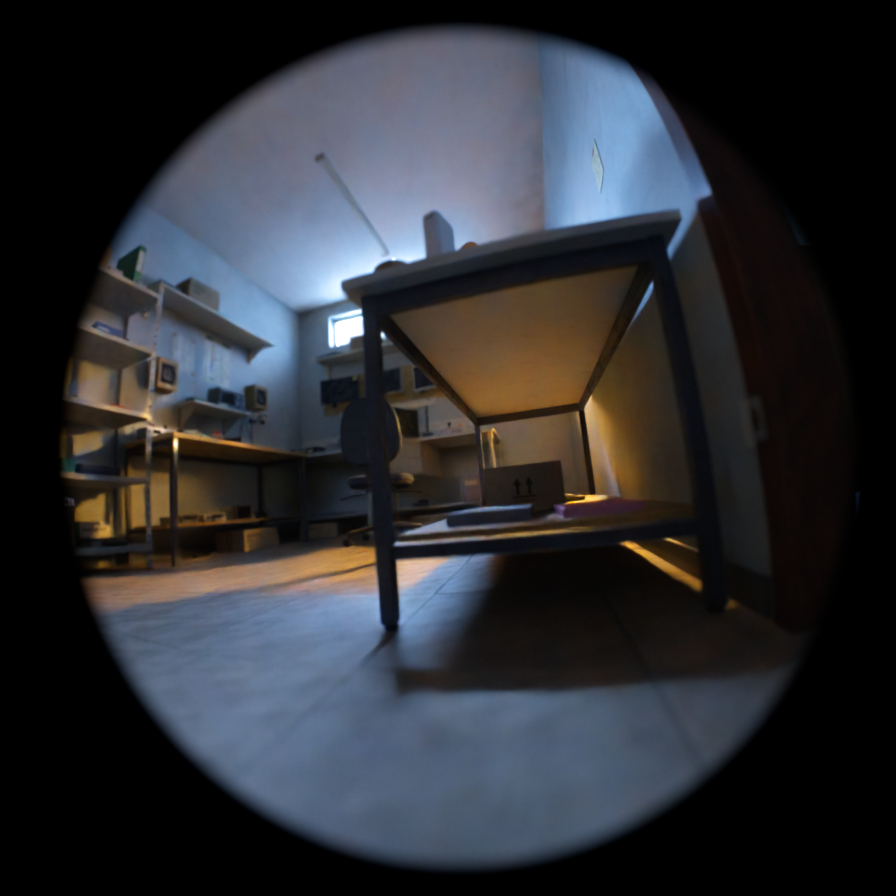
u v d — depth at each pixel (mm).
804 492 449
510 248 707
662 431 995
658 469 1067
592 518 694
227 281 3218
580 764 298
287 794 275
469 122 2193
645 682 420
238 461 3106
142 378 2319
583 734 342
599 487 2191
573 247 716
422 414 3865
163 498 2408
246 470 3283
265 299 3764
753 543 572
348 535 2408
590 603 765
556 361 1391
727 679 382
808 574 435
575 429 3072
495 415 2237
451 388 1575
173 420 2562
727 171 515
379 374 795
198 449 2433
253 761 324
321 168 2408
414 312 921
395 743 360
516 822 239
